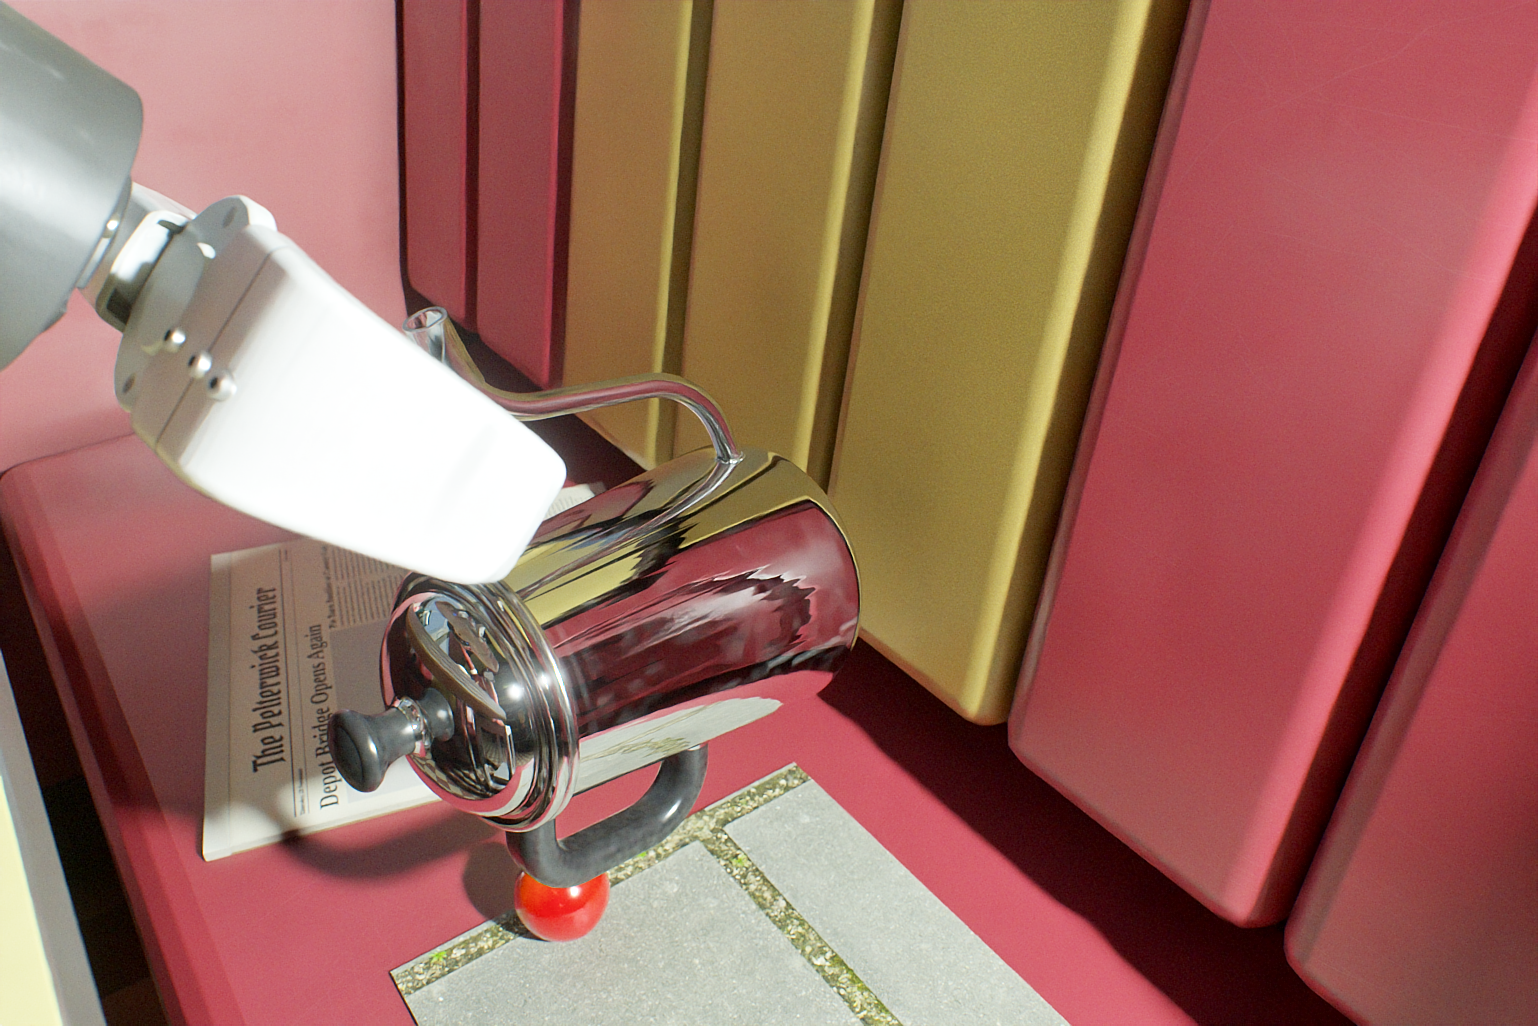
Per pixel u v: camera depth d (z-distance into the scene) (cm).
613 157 77.1
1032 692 55.6
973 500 56.4
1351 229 39.9
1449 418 39.0
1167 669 49.2
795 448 67.1
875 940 56.7
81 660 75.8
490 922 57.8
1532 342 37.0
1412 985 43.0
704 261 70.9
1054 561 53.3
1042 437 52.8
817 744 68.4
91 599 81.0
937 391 57.1
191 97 95.8
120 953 112.0
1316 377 41.8
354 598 79.8
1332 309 40.9
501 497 27.3
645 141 73.8
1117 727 51.9
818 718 70.2
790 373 66.1
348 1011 54.0
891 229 57.6
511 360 95.7
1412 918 42.5
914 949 56.3
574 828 63.2
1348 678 43.5
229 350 25.5
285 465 24.7
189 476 24.9
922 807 64.2
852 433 62.7
